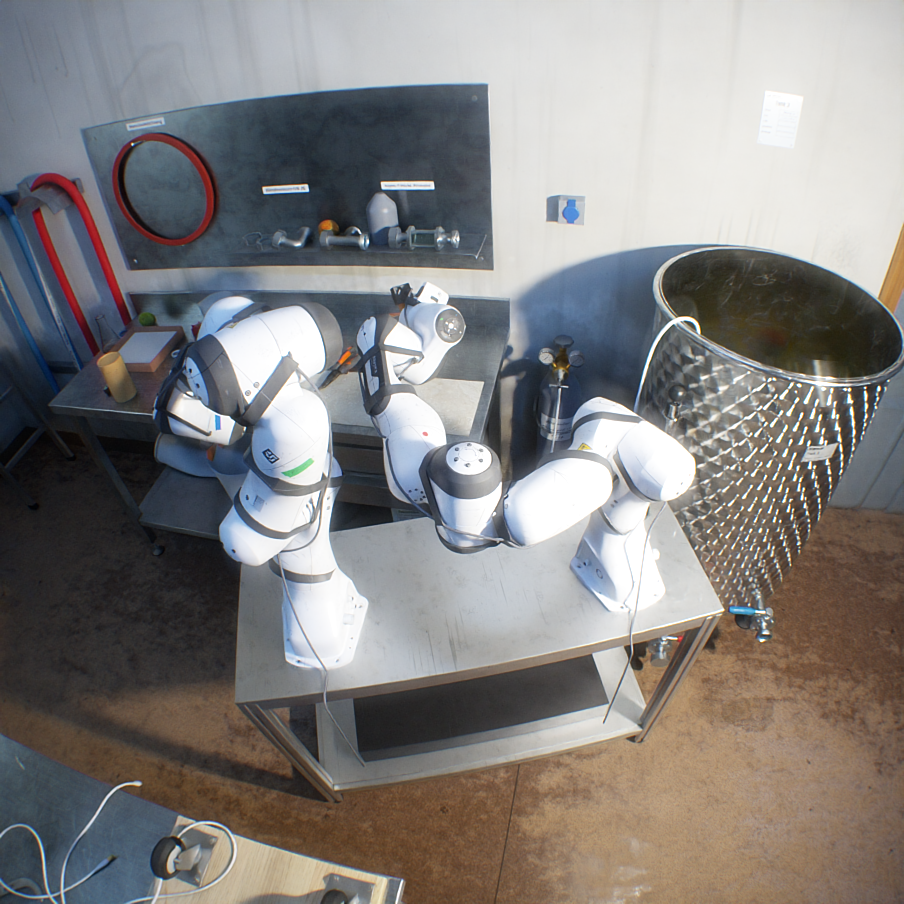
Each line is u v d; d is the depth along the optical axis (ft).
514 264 5.931
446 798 5.485
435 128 5.013
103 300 7.263
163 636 6.944
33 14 4.520
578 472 3.129
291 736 4.228
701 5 3.840
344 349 6.212
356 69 4.773
